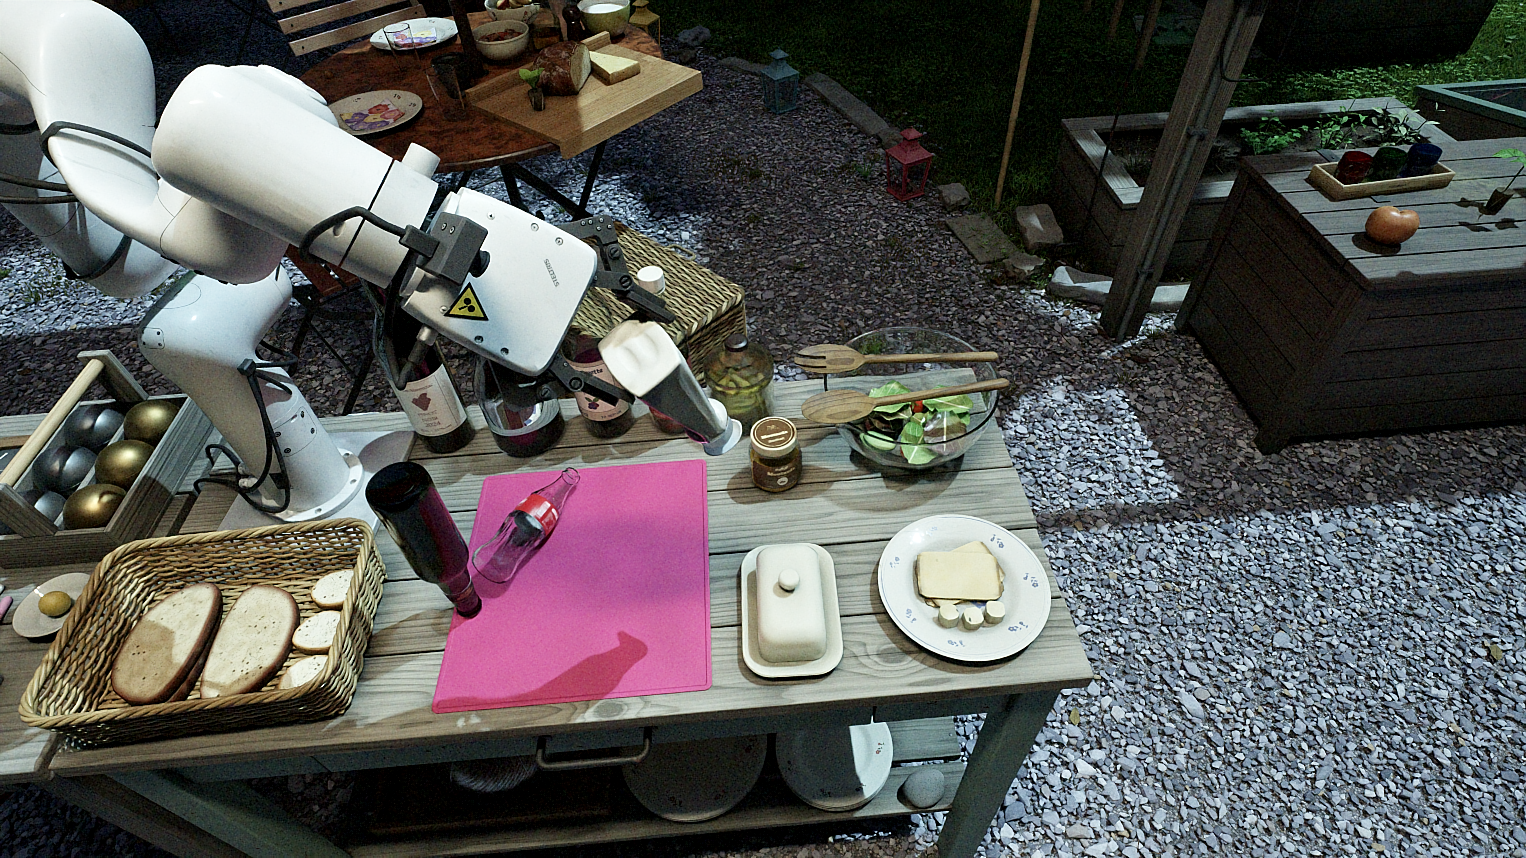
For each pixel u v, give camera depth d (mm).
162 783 873
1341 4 3436
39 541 968
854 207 2944
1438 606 1717
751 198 3017
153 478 1043
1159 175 2007
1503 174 1885
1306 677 1609
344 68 2164
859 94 3565
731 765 1303
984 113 3398
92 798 940
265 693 763
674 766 1310
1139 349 2337
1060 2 4230
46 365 2458
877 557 945
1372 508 1893
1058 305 2474
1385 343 1772
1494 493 1913
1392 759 1502
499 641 884
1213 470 1999
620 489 1031
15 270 2845
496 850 1246
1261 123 2574
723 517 995
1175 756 1514
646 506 1010
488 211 498
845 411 971
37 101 488
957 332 2404
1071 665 841
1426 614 1691
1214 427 2095
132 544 895
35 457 959
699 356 1929
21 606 939
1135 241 2154
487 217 498
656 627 889
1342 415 1944
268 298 875
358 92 2048
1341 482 1959
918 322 2454
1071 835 1424
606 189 3088
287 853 1077
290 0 2517
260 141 422
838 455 1060
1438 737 1513
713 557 954
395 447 1083
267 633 880
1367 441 2045
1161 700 1598
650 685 841
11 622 951
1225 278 2126
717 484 1033
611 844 1442
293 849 1090
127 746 816
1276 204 1903
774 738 1350
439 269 427
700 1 4466
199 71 416
